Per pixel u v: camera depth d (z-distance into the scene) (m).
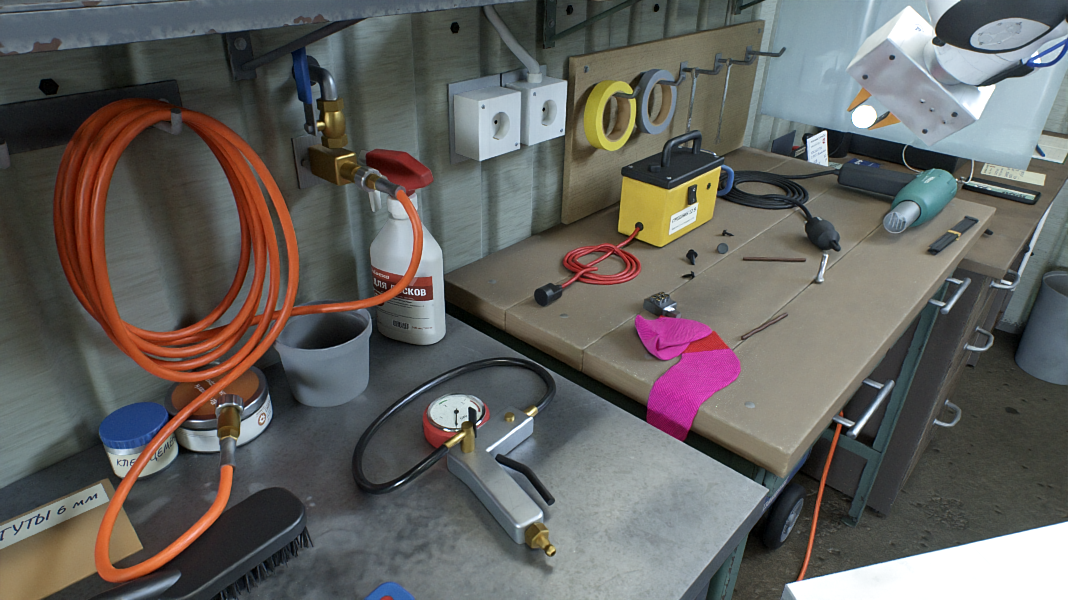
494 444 0.696
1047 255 2.433
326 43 0.752
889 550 1.694
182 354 0.679
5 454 0.655
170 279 0.727
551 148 1.111
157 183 0.682
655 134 1.217
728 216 1.245
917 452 1.705
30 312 0.629
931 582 0.579
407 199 0.703
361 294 0.933
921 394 1.602
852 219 1.249
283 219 0.679
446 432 0.711
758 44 1.488
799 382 0.812
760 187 1.380
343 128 0.746
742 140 1.601
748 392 0.792
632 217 1.124
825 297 0.993
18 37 0.296
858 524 1.764
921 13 2.368
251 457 0.706
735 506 0.667
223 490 0.594
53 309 0.653
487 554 0.609
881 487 1.759
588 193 1.202
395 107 0.852
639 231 1.125
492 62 0.955
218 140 0.630
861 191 1.376
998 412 2.180
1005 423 2.134
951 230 1.185
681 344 0.861
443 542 0.619
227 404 0.673
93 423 0.721
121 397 0.721
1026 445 2.048
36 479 0.671
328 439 0.732
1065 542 0.621
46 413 0.670
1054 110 2.272
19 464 0.668
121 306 0.687
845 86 2.062
